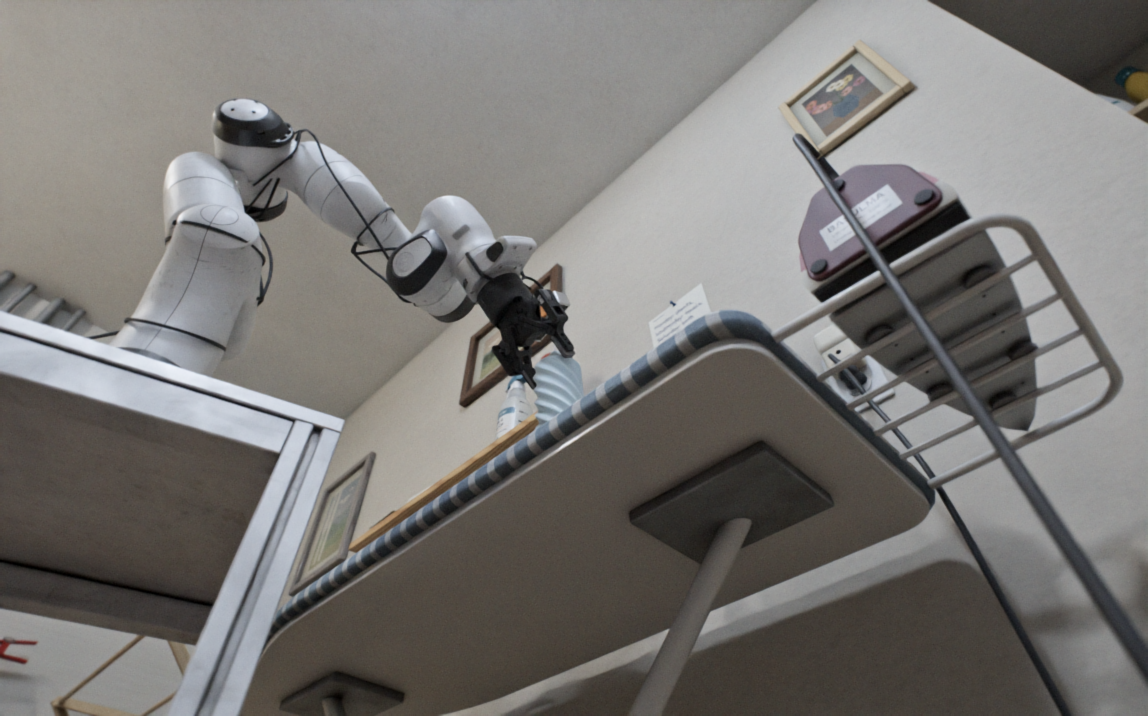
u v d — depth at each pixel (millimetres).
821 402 536
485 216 1991
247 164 1046
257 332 2310
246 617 435
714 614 834
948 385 549
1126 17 1608
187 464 595
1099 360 520
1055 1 1584
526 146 1838
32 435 568
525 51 1665
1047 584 591
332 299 2209
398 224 1112
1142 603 537
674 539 648
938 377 545
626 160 1866
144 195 1944
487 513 642
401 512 1359
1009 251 810
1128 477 591
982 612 617
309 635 827
